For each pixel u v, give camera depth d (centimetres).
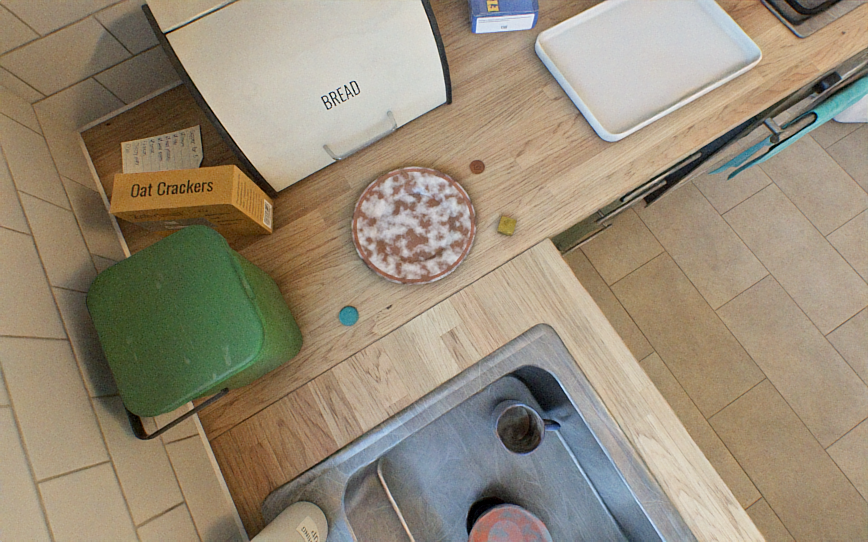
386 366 55.7
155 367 39.5
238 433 53.8
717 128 64.3
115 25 56.3
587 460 62.7
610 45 68.3
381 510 62.1
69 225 52.3
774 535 128.1
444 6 71.8
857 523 128.5
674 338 144.6
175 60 48.1
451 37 70.0
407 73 57.5
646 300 148.4
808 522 128.8
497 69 68.1
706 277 150.2
